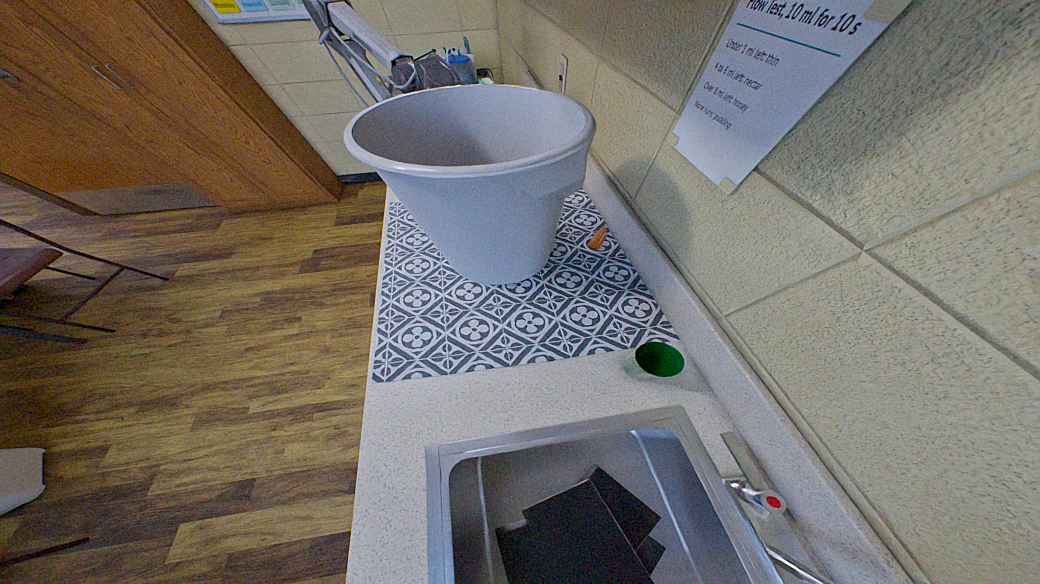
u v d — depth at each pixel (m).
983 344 0.196
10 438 1.243
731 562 0.362
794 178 0.287
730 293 0.404
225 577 0.962
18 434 1.253
